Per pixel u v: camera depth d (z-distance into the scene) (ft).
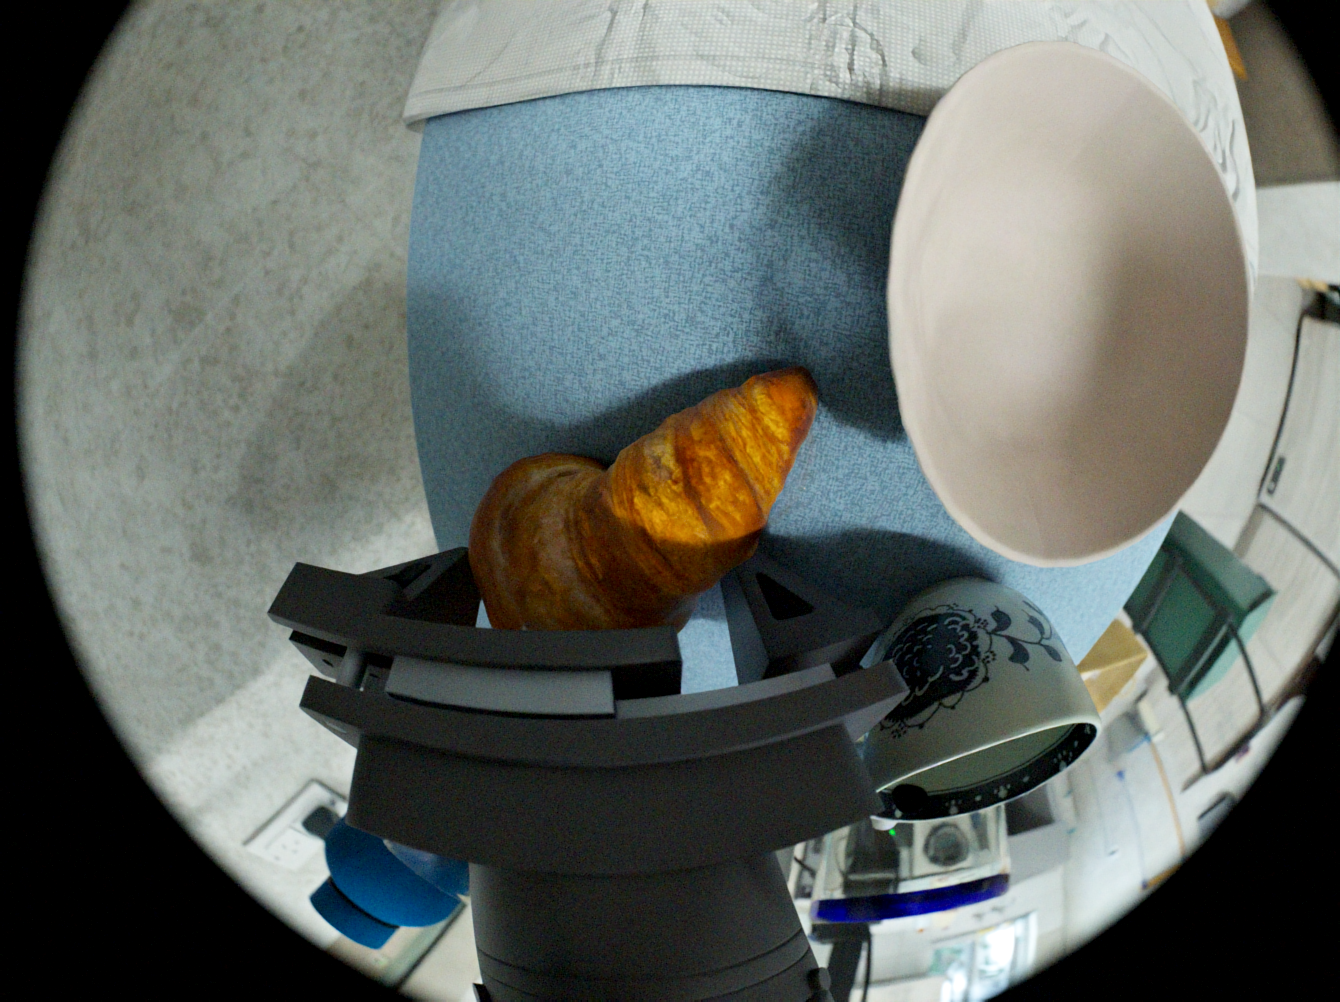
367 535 0.637
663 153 0.332
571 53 0.318
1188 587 1.205
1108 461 0.193
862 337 0.325
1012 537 0.180
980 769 0.202
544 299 0.401
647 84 0.311
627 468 0.303
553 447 0.443
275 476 0.417
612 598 0.283
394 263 0.633
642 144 0.335
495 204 0.392
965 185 0.224
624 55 0.307
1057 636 0.203
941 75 0.238
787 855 0.270
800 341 0.341
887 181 0.287
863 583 0.379
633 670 0.175
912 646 0.268
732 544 0.280
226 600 0.261
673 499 0.274
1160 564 1.693
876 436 0.341
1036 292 0.247
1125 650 2.083
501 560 0.292
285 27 0.192
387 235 0.596
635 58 0.305
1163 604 1.462
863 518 0.362
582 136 0.347
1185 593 1.217
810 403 0.303
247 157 0.255
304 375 0.474
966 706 0.174
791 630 0.273
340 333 0.542
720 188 0.327
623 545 0.280
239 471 0.340
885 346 0.322
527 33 0.320
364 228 0.538
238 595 0.291
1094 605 0.297
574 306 0.393
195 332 0.245
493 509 0.314
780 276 0.333
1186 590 1.218
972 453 0.226
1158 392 0.170
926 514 0.343
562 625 0.272
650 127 0.328
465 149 0.387
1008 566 0.327
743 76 0.287
